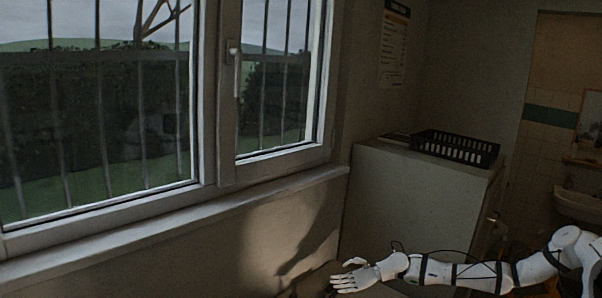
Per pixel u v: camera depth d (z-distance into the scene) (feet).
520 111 4.867
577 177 7.483
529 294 7.298
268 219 3.599
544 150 8.030
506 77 4.931
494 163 3.967
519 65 4.745
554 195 7.207
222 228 3.107
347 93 4.180
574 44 7.032
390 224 4.302
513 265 3.157
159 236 2.436
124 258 2.364
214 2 2.597
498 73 5.011
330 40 3.800
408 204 4.071
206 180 3.010
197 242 2.908
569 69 7.236
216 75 2.786
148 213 2.613
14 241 1.816
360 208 4.603
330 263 4.820
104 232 2.324
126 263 2.385
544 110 7.870
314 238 4.436
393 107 5.328
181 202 2.849
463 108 5.550
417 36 5.463
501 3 4.729
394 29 4.729
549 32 7.404
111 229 2.380
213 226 3.014
